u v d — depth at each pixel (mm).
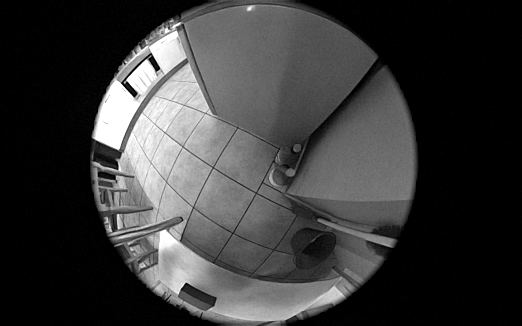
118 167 687
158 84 908
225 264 588
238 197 718
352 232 184
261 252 629
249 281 371
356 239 321
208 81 419
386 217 72
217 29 118
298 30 82
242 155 776
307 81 230
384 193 63
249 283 365
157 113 868
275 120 507
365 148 152
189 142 790
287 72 237
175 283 265
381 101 78
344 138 267
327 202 278
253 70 283
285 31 99
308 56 148
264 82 320
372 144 126
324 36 63
